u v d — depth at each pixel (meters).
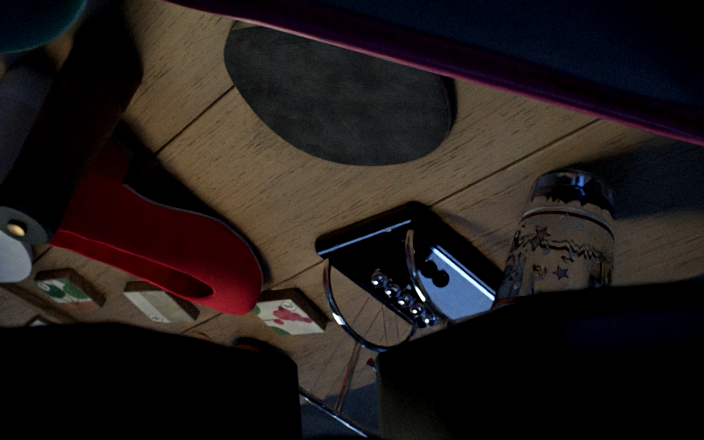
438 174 0.730
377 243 0.800
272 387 0.109
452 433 0.088
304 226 0.840
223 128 0.757
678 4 0.248
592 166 0.674
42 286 1.062
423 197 0.758
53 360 0.057
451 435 0.089
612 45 0.238
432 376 0.094
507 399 0.072
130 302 1.065
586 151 0.663
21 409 0.057
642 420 0.056
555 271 0.623
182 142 0.787
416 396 0.102
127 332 0.065
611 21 0.242
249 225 0.863
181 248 0.836
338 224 0.822
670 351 0.058
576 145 0.661
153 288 0.996
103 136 0.690
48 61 0.747
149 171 0.836
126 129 0.794
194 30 0.672
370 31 0.235
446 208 0.761
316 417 3.208
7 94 0.737
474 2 0.244
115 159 0.798
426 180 0.740
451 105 0.664
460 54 0.234
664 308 0.058
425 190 0.750
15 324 1.205
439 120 0.666
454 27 0.239
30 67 0.752
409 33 0.237
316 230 0.840
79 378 0.057
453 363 0.086
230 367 0.091
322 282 0.910
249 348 1.044
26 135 0.731
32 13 0.601
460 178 0.726
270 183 0.801
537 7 0.243
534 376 0.065
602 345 0.058
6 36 0.606
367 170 0.750
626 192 0.686
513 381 0.070
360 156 0.724
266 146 0.760
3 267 1.044
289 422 0.118
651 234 0.716
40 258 1.039
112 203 0.782
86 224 0.760
